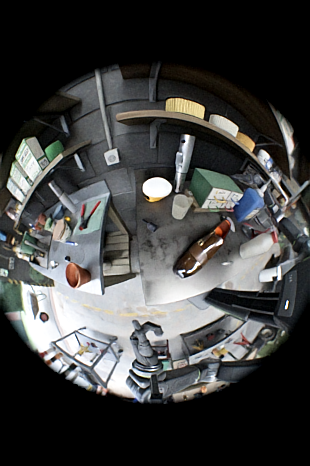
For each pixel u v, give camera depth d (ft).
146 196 1.347
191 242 1.125
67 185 1.131
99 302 2.697
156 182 1.271
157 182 1.271
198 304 2.187
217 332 1.401
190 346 1.226
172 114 0.235
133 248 3.994
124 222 3.131
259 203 0.668
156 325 0.339
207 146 0.941
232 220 1.302
